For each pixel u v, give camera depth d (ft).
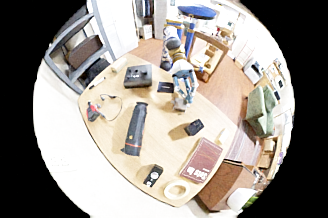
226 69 5.488
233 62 6.237
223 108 4.081
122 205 0.294
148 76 1.137
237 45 4.728
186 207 0.622
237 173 0.664
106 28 2.618
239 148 3.148
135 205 0.385
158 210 0.429
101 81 1.276
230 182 0.635
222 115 1.103
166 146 0.945
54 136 0.223
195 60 4.325
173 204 0.588
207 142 0.918
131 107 1.113
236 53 5.646
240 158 2.885
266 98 2.265
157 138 0.979
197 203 0.811
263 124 2.294
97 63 2.351
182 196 0.616
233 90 4.644
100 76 1.344
